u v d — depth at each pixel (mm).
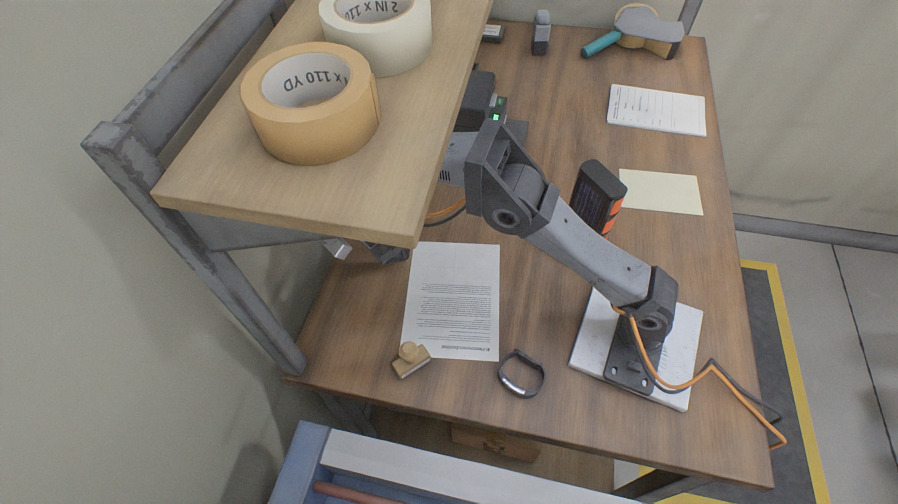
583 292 841
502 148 578
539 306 829
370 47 444
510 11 1398
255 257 715
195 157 417
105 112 427
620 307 680
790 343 1635
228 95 466
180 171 407
